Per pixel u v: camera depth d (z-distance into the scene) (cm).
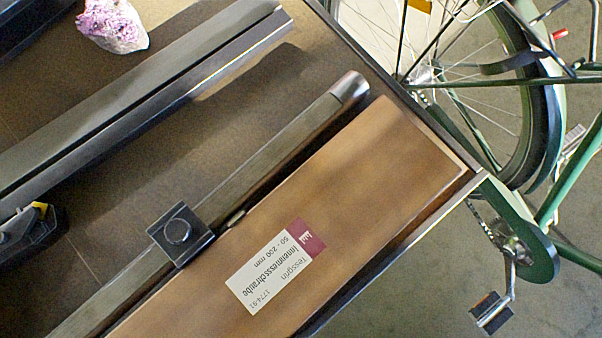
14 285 35.5
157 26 41.5
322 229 33.3
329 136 38.8
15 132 38.8
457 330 129.5
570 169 86.0
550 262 98.8
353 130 35.3
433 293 132.2
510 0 76.3
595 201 139.3
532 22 70.6
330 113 36.8
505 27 80.1
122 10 39.3
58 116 39.2
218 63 38.8
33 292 35.4
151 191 37.5
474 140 144.4
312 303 31.9
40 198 36.1
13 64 40.5
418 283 132.9
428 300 131.7
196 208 34.4
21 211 34.5
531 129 88.0
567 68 72.4
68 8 40.7
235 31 40.3
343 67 40.5
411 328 129.7
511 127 145.6
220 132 38.9
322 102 37.0
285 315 31.7
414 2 97.6
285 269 32.5
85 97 39.7
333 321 130.1
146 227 36.7
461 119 146.3
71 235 36.6
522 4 76.3
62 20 41.7
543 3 157.5
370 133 35.2
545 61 77.7
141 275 32.8
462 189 37.3
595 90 149.0
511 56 78.8
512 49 82.2
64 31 41.4
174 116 39.2
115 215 37.0
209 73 38.5
